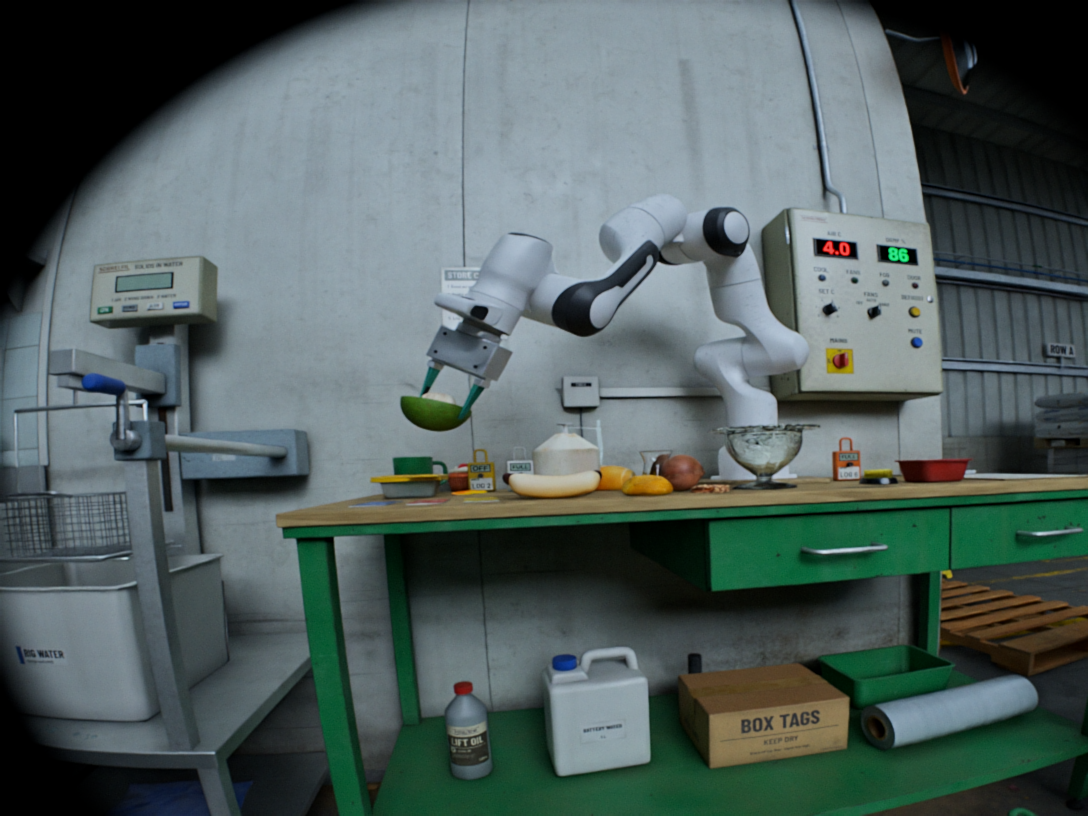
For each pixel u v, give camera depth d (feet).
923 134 18.659
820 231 4.297
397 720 4.379
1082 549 3.151
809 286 4.302
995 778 3.126
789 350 3.809
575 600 4.600
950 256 19.164
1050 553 3.099
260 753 4.180
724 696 3.699
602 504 2.500
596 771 3.455
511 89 4.250
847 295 4.369
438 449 4.328
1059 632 6.496
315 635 2.363
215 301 3.637
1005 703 3.638
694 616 4.804
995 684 3.768
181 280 3.399
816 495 2.696
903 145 4.961
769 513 2.673
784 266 4.396
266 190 3.952
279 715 4.199
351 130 4.038
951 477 3.203
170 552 3.710
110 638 2.375
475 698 3.471
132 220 3.757
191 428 3.969
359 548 4.257
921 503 2.833
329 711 2.389
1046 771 3.961
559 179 4.376
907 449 5.112
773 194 4.729
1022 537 3.047
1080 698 5.205
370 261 4.146
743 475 3.975
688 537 2.978
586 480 2.679
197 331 3.932
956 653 6.912
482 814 3.000
